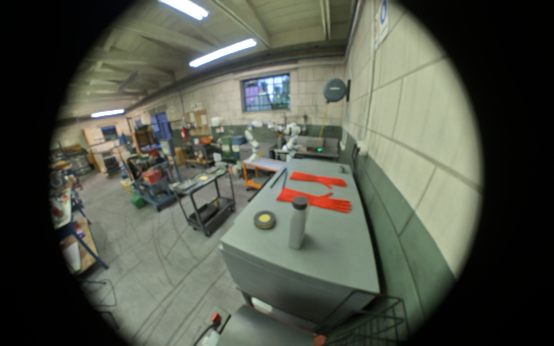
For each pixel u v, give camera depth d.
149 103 4.865
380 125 0.583
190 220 1.868
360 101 1.020
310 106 2.623
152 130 5.552
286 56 2.365
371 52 0.670
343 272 0.318
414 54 0.268
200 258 1.511
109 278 1.082
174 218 2.175
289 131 1.862
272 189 0.746
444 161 0.196
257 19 1.785
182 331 0.805
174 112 4.387
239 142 3.327
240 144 3.354
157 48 2.451
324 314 0.407
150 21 1.649
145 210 2.355
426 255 0.200
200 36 2.282
